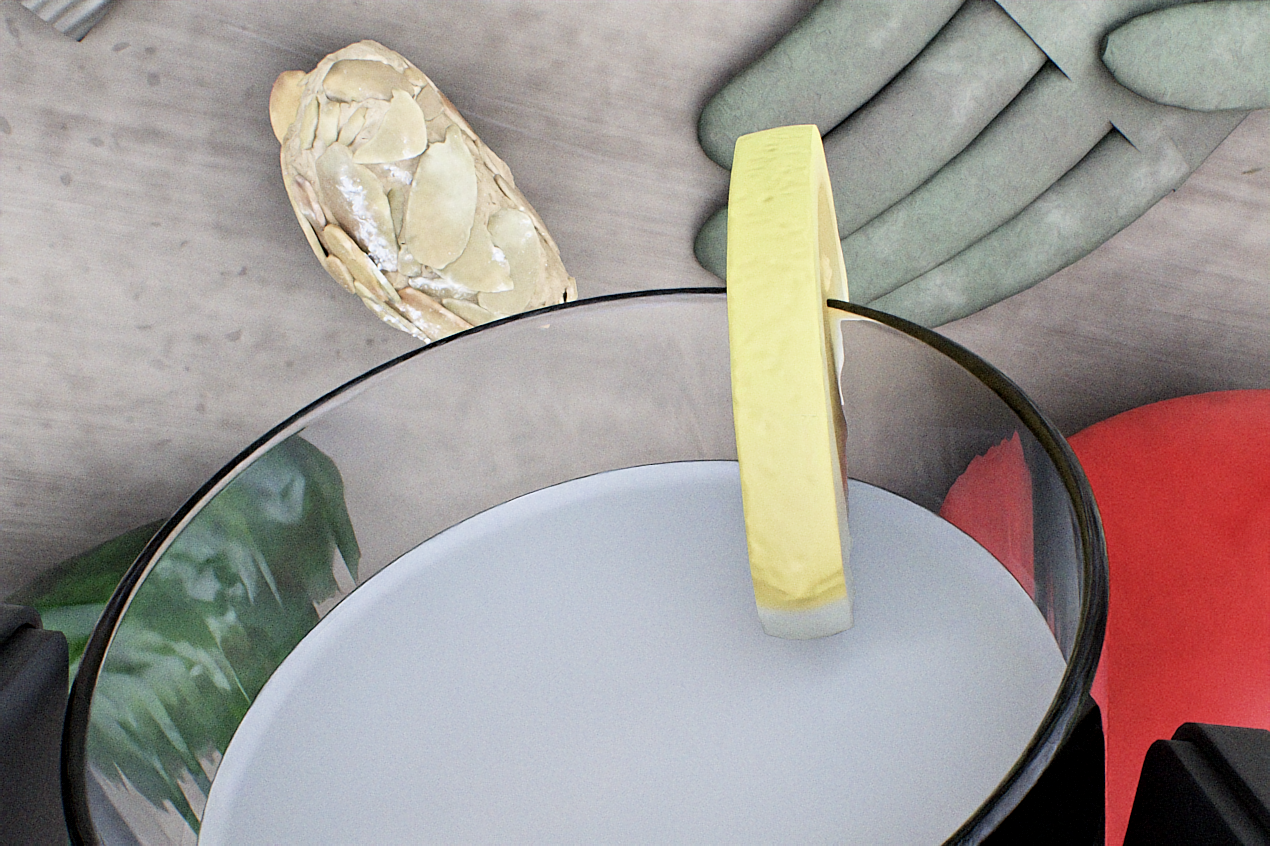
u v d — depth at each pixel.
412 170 0.211
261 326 0.251
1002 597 0.107
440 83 0.236
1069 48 0.250
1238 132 0.281
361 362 0.259
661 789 0.099
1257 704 0.221
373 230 0.214
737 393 0.095
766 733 0.102
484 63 0.236
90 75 0.222
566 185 0.251
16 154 0.225
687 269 0.266
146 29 0.220
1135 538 0.250
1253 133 0.282
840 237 0.260
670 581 0.116
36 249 0.234
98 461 0.256
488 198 0.217
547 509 0.127
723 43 0.245
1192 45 0.247
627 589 0.116
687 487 0.125
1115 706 0.233
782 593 0.094
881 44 0.241
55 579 0.238
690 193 0.258
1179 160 0.269
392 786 0.105
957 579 0.110
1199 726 0.095
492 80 0.238
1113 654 0.238
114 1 0.214
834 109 0.246
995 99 0.252
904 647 0.105
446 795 0.103
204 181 0.235
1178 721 0.226
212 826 0.104
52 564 0.265
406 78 0.210
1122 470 0.265
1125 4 0.248
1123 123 0.262
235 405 0.257
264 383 0.256
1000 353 0.294
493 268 0.219
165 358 0.249
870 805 0.095
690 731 0.103
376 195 0.210
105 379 0.248
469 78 0.237
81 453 0.255
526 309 0.228
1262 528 0.240
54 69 0.220
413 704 0.111
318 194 0.214
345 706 0.112
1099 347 0.300
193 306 0.246
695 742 0.102
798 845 0.094
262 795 0.106
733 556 0.117
